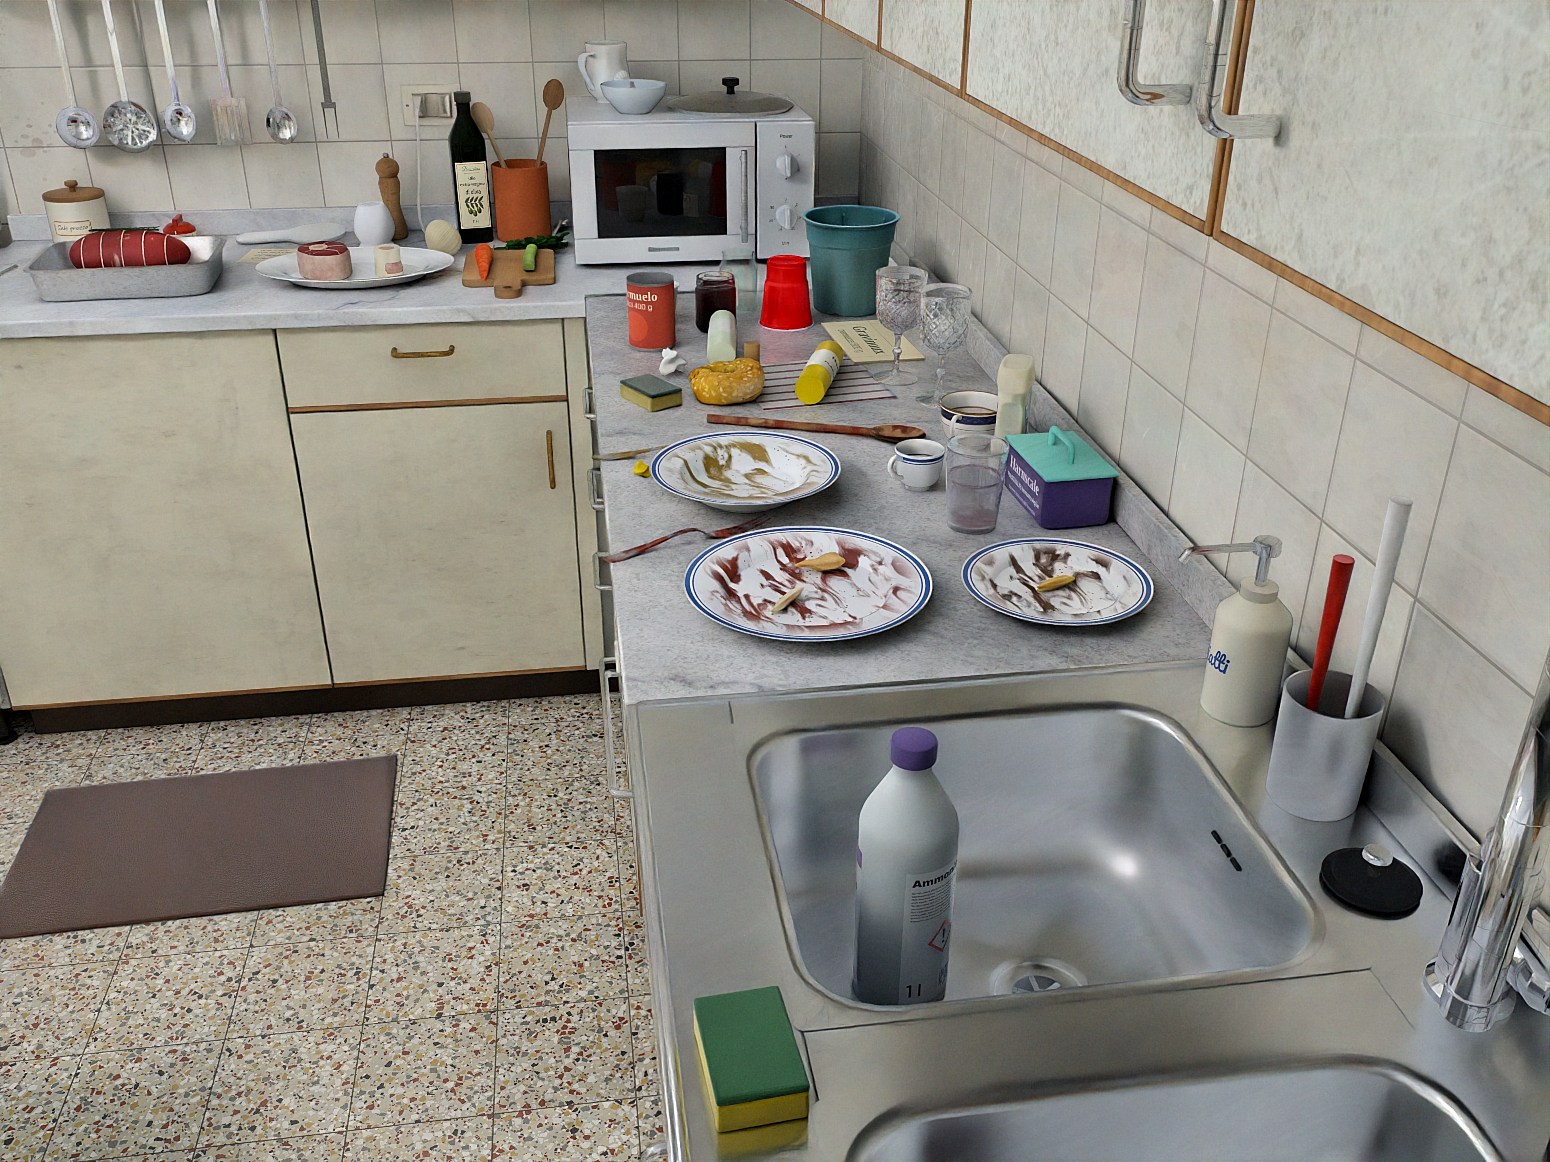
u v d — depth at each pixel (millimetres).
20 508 2490
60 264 2564
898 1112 851
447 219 2929
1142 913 1269
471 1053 2043
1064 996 938
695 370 1983
